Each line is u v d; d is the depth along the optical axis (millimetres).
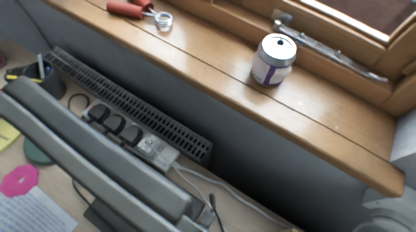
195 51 474
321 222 751
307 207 720
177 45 479
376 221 427
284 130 399
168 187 278
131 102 734
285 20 448
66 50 890
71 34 741
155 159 570
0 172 552
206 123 672
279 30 443
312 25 428
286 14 437
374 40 389
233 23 485
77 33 708
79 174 164
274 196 805
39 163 555
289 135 400
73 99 670
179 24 511
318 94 441
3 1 871
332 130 406
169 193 274
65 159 168
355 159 379
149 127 687
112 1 501
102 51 701
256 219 544
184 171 589
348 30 396
